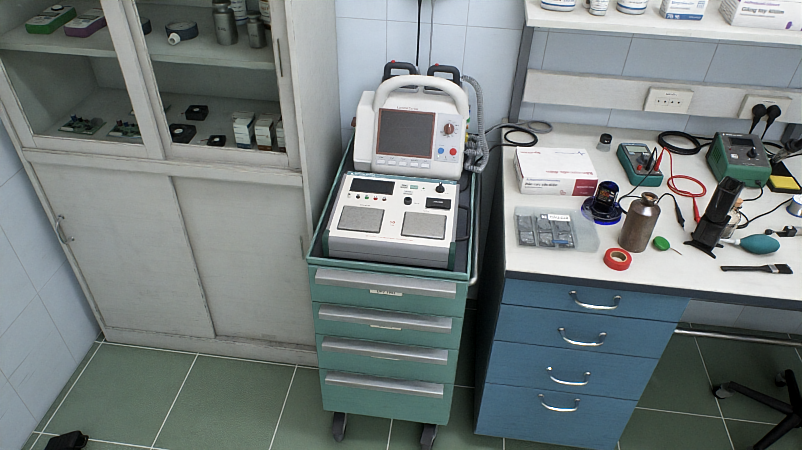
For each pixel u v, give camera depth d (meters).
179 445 1.955
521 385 1.716
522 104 1.902
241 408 2.071
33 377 1.961
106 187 1.776
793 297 1.312
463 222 1.596
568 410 1.695
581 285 1.364
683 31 1.398
